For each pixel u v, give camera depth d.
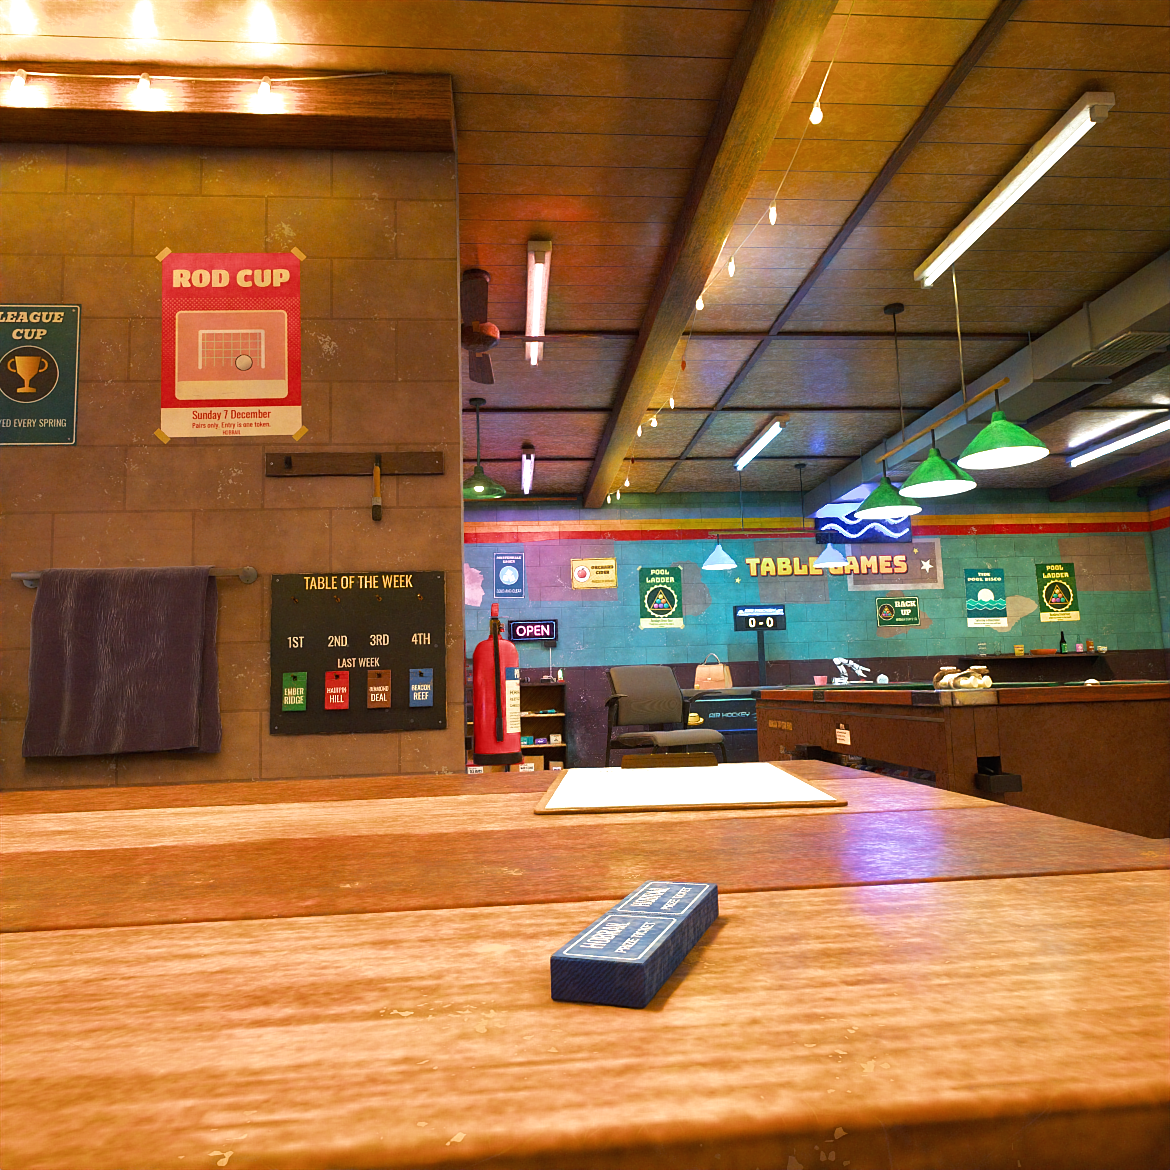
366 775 2.589
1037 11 2.512
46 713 2.435
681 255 3.569
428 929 0.334
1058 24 2.565
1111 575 8.961
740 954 0.291
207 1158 0.173
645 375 4.940
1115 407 6.306
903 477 7.108
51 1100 0.200
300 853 0.505
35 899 0.408
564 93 2.794
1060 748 2.828
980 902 0.348
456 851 0.495
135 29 2.470
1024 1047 0.212
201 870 0.464
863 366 5.330
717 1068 0.206
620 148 3.089
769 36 2.372
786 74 2.523
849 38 2.594
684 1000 0.251
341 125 2.685
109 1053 0.226
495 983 0.270
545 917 0.346
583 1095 0.194
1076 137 2.943
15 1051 0.229
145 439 2.648
